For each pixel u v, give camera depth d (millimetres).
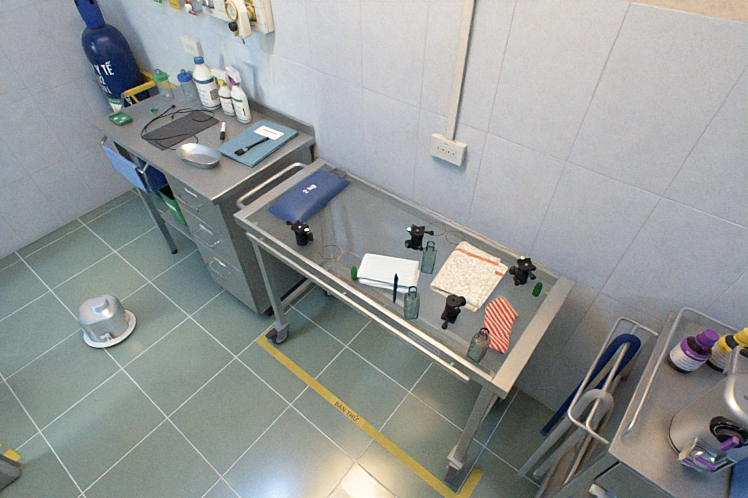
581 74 1020
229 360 2109
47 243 2691
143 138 1839
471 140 1335
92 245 2673
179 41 2090
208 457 1798
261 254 1689
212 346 2165
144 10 2128
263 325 2247
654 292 1241
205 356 2126
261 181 1739
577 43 986
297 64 1642
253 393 1990
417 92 1358
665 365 1079
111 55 2245
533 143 1206
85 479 1747
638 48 917
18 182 2491
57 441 1852
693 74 883
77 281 2473
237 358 2117
